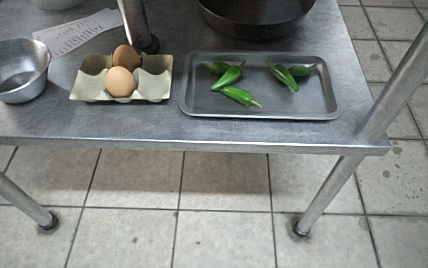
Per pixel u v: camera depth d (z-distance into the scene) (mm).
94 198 816
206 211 802
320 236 769
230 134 438
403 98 354
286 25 540
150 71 503
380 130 405
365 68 1152
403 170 889
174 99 476
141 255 732
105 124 443
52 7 604
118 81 428
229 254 738
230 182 854
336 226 785
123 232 764
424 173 885
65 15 602
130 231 766
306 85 497
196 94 479
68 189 830
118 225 774
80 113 455
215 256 734
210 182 852
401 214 808
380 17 1357
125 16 476
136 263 721
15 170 861
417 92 1082
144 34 508
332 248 752
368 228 784
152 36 546
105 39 560
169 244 749
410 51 319
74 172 862
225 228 776
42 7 607
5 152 896
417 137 962
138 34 502
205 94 480
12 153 894
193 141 429
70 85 489
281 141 432
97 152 903
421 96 1070
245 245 751
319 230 778
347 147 431
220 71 497
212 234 766
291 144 430
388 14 1373
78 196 819
